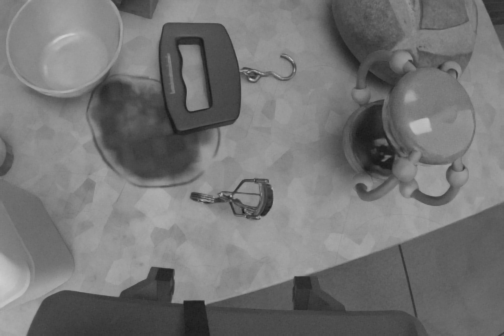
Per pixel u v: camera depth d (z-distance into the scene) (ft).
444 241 4.576
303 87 1.604
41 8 1.325
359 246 1.502
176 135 1.478
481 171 1.666
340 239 1.496
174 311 0.695
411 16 1.402
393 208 1.557
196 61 1.555
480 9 1.879
